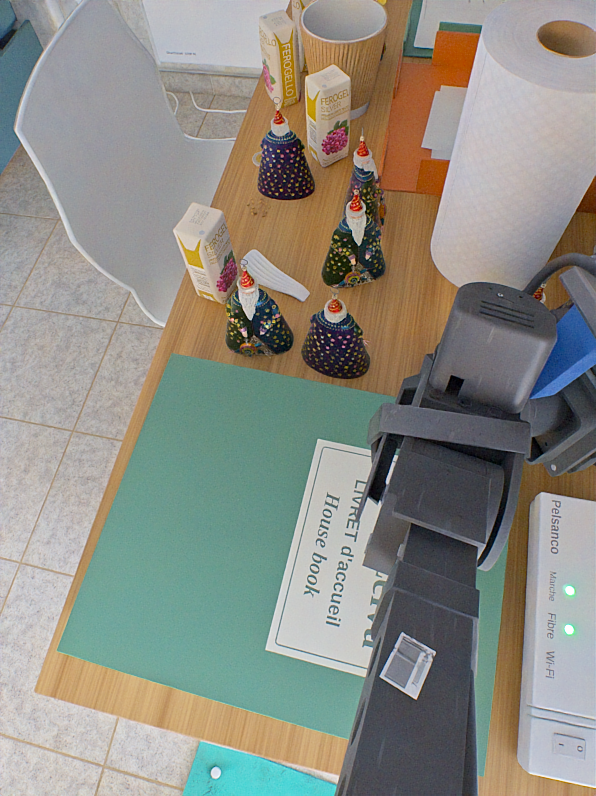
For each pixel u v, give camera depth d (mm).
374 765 150
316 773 996
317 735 390
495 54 361
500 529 259
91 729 1048
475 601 209
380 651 184
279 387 475
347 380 515
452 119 655
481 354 284
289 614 393
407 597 207
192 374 485
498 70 359
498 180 423
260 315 480
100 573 414
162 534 424
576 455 367
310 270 575
